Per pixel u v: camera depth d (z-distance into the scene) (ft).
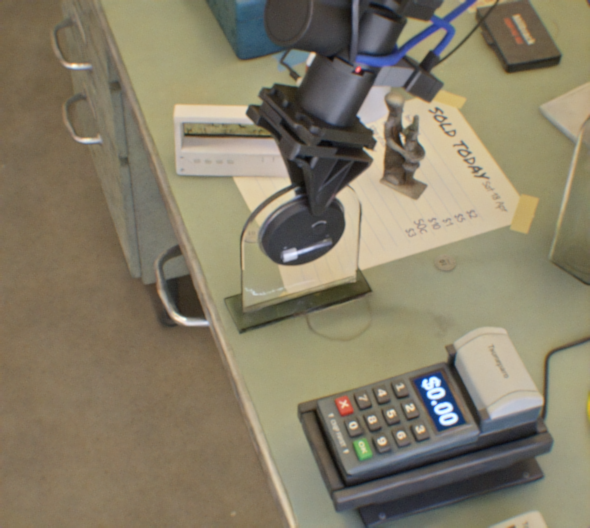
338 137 3.809
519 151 4.965
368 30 3.682
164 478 6.930
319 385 4.267
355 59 3.665
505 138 5.009
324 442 3.885
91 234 8.009
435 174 4.880
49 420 7.149
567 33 5.406
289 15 3.559
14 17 9.295
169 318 7.547
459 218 4.741
